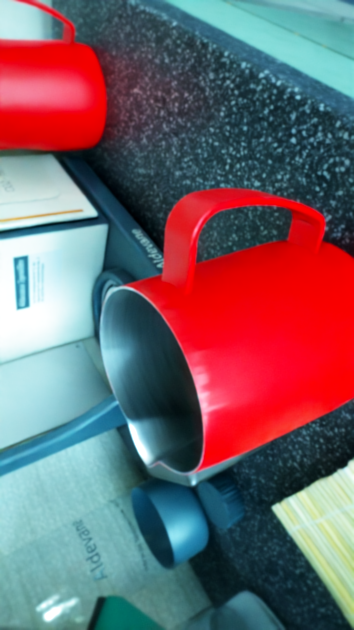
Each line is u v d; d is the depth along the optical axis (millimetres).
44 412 365
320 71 288
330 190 194
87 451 524
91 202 366
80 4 351
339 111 184
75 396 383
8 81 307
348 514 219
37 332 394
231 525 323
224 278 161
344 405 217
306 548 250
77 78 332
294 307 159
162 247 333
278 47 321
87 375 403
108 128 361
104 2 319
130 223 343
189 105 264
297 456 257
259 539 315
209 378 135
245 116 227
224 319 146
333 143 187
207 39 240
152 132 306
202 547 377
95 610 80
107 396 391
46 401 373
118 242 343
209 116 251
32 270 339
